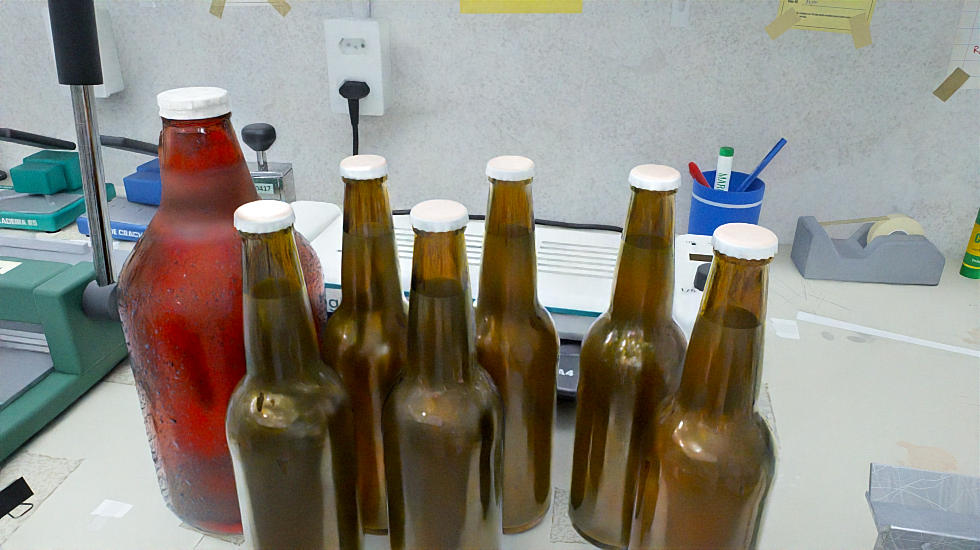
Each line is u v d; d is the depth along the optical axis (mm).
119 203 983
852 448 589
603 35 896
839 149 896
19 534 501
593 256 677
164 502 529
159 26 1010
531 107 952
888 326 765
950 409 637
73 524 509
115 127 1093
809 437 601
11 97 1108
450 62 949
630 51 897
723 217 844
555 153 971
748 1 848
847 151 895
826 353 717
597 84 922
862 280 853
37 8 1037
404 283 631
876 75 853
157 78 1044
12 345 658
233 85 1025
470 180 1012
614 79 915
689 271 642
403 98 982
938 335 749
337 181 1055
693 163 862
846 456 581
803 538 504
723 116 907
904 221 843
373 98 947
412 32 942
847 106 873
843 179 909
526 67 931
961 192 888
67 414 619
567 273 648
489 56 935
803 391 659
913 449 589
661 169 407
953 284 853
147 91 1056
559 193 993
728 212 840
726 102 899
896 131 874
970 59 825
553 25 903
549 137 964
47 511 520
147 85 1052
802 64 864
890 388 665
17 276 614
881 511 394
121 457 572
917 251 831
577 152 964
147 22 1012
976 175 876
